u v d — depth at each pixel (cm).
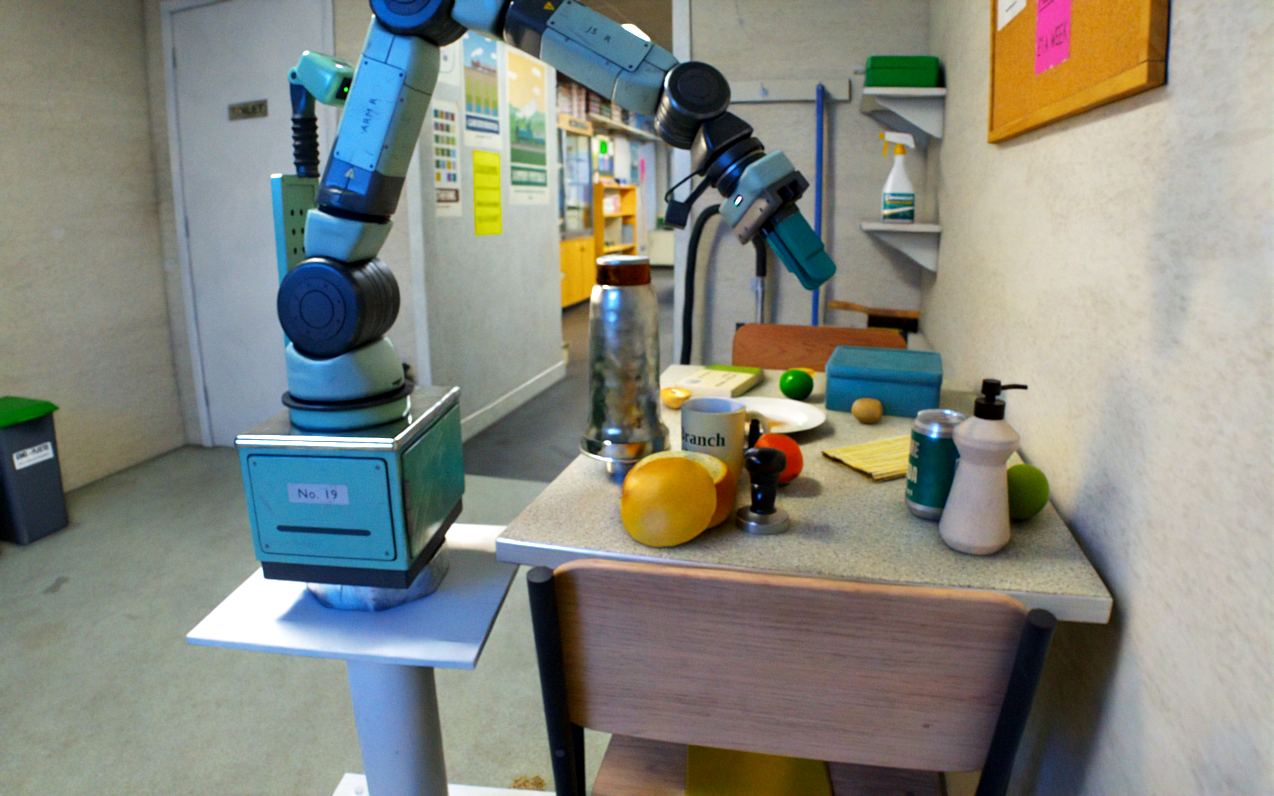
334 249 83.8
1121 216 69.7
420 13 75.8
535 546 79.1
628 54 75.6
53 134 272.5
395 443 83.1
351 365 85.2
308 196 100.0
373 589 92.0
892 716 58.8
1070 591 64.7
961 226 167.9
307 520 86.4
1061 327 89.9
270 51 293.0
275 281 318.2
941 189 201.3
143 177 318.6
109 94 295.6
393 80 78.7
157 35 307.2
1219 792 43.6
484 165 360.0
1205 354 51.7
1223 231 49.1
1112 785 61.0
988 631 53.5
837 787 80.8
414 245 293.0
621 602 60.7
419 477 90.0
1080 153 82.5
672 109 75.2
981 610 53.0
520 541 79.7
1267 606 41.1
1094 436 76.0
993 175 132.7
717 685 61.8
